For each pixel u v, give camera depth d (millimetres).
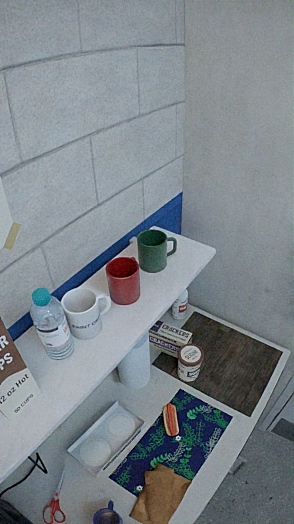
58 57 576
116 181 903
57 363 687
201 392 1185
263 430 1844
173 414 1093
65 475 934
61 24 539
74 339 739
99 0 577
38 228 729
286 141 896
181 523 796
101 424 1090
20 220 676
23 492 870
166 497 852
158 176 1075
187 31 864
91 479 926
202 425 1075
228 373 1241
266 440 1791
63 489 892
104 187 870
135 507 835
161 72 869
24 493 868
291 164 928
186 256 961
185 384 1218
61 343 654
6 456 511
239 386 1190
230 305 1439
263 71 810
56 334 631
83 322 694
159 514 813
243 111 927
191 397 1169
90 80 674
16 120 567
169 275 900
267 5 673
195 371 1177
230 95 920
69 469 953
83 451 992
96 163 807
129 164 922
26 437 547
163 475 914
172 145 1074
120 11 640
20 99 553
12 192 630
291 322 1267
